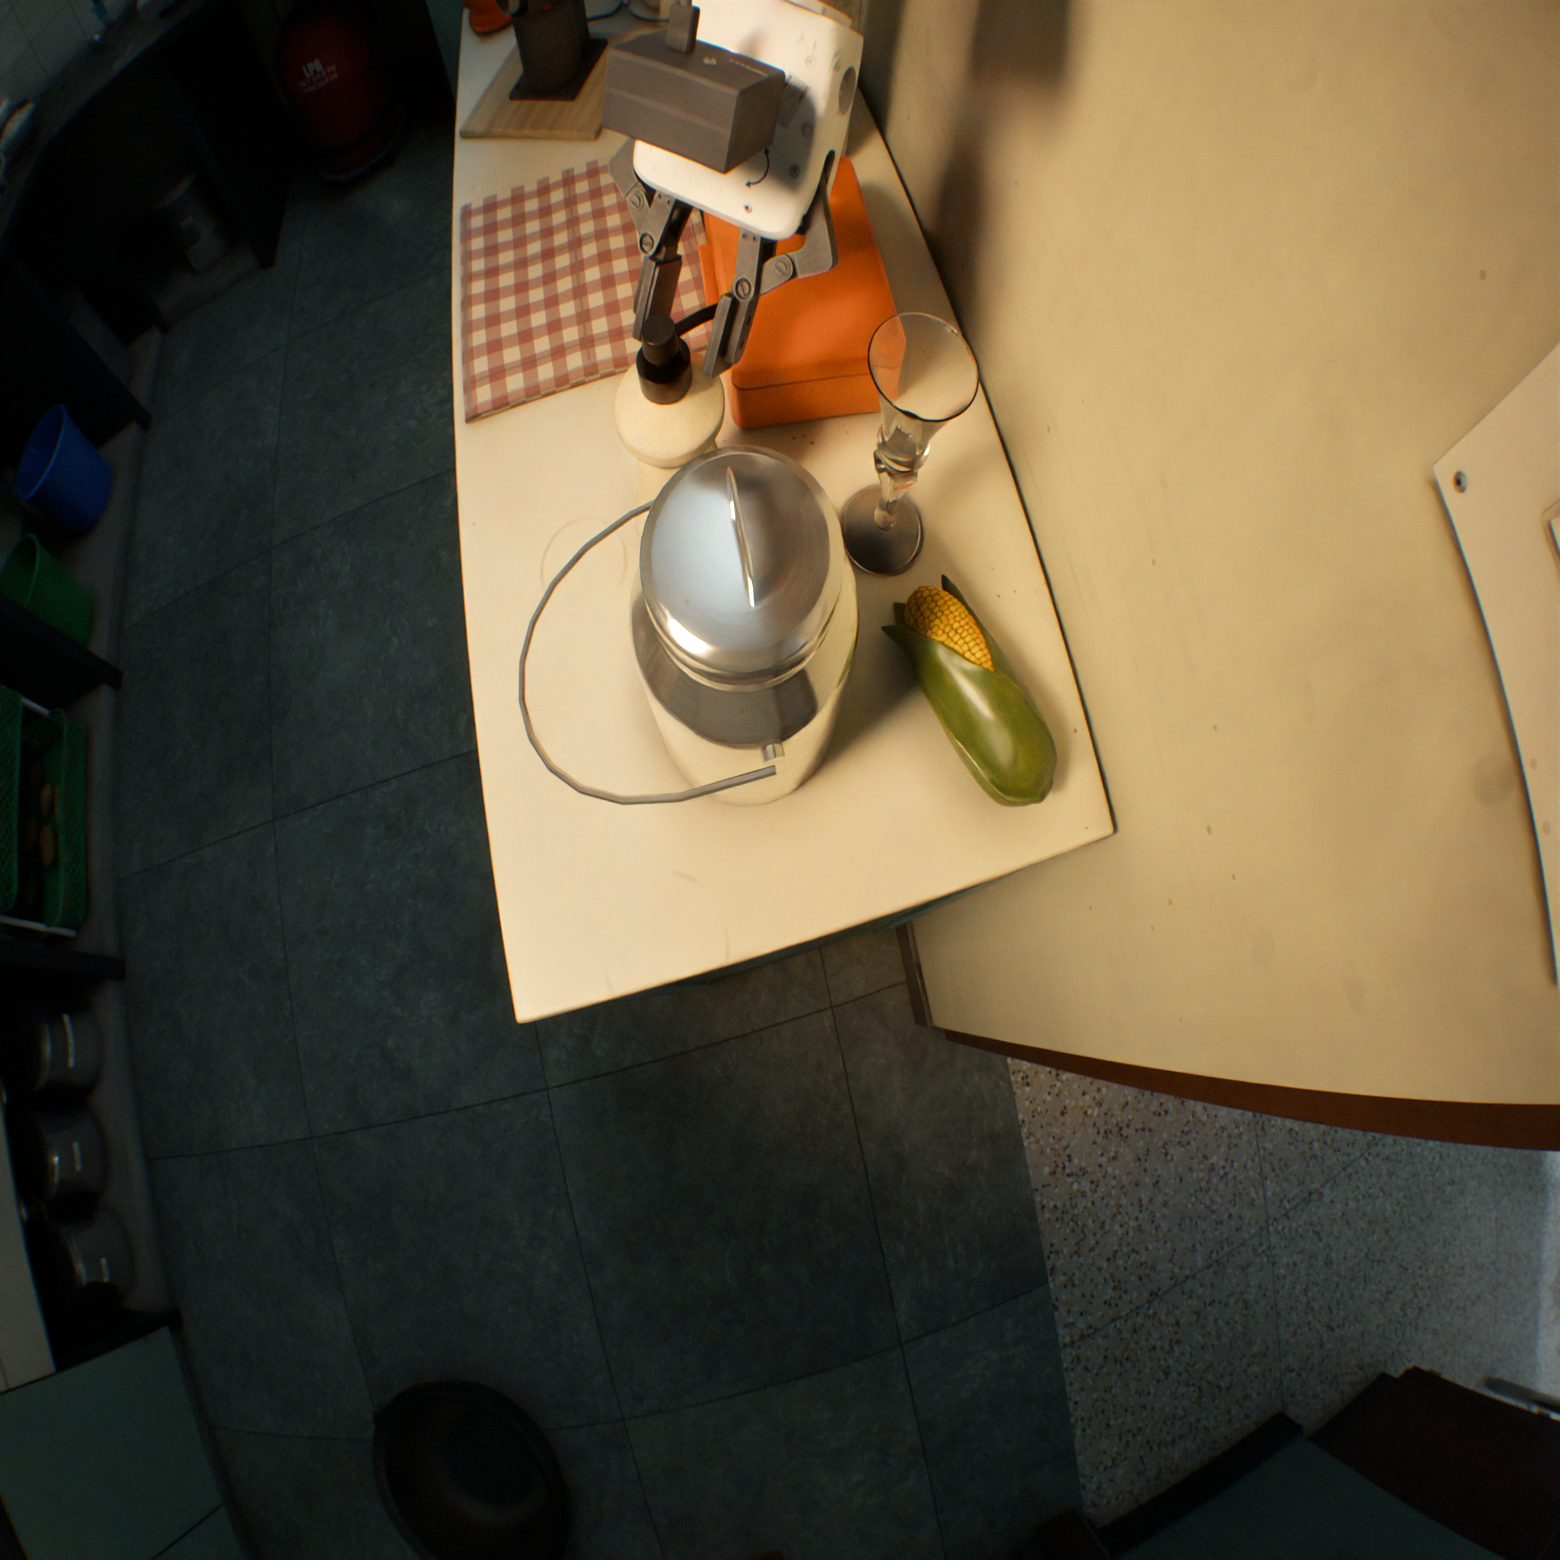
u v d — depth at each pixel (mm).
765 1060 1326
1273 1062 357
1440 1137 258
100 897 1250
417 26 1631
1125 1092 1331
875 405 540
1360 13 144
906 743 505
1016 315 494
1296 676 302
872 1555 1141
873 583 525
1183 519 367
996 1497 1170
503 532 524
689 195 324
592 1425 1179
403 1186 1248
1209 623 364
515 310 555
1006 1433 1198
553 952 471
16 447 1242
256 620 1446
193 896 1325
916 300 576
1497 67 97
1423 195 156
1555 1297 1193
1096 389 420
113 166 1362
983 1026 949
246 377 1575
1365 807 267
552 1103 1295
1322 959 308
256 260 1618
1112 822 520
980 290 538
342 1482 1105
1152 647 426
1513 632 156
